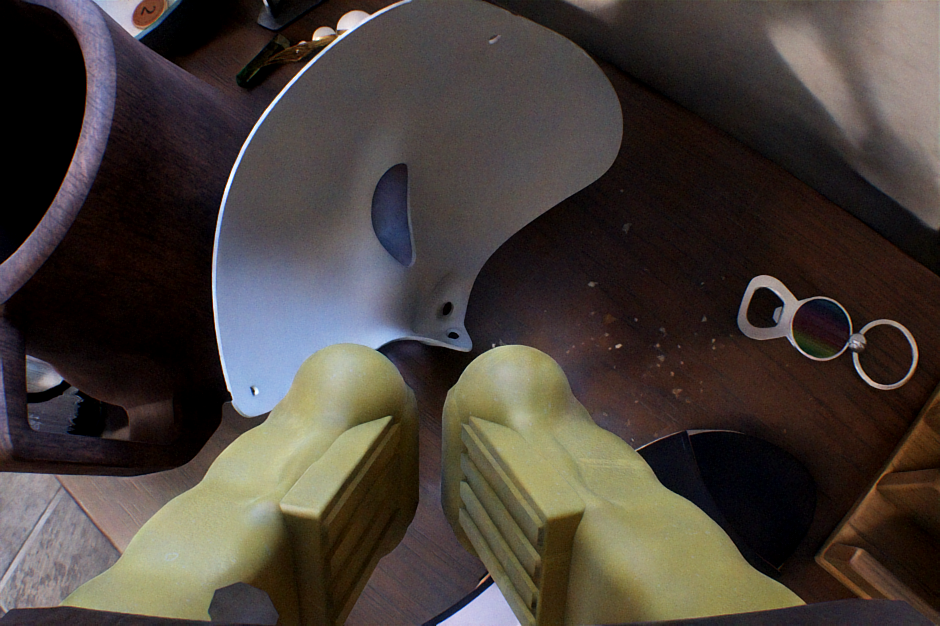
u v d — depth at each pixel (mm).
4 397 172
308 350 257
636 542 84
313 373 112
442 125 287
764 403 298
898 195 333
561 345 320
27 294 181
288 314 253
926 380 285
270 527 85
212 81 390
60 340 211
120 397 257
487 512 108
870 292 299
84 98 262
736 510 277
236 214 230
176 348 246
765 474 278
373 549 107
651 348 312
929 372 286
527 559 92
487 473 105
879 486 263
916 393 285
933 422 262
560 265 328
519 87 290
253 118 273
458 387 116
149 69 204
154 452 236
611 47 412
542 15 432
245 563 79
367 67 234
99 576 73
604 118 306
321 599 90
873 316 296
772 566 259
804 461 289
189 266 226
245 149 222
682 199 325
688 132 332
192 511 86
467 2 232
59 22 197
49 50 233
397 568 310
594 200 332
